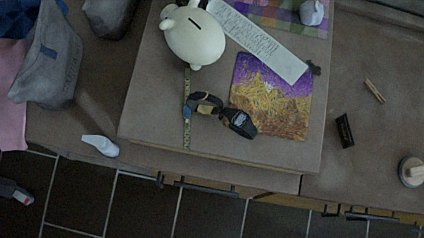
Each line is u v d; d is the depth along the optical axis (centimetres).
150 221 166.5
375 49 92.1
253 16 80.4
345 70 90.2
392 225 169.1
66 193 168.0
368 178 83.8
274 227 167.7
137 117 74.2
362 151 85.3
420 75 90.9
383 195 82.9
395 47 92.5
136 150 83.7
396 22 92.9
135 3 88.0
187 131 73.7
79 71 87.7
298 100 76.0
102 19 79.0
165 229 165.9
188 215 167.8
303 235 167.1
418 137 86.7
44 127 84.1
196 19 68.2
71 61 80.6
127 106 74.7
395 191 83.2
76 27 90.6
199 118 74.6
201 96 69.3
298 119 75.0
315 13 76.5
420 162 83.3
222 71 77.1
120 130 73.4
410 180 82.2
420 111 88.4
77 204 167.0
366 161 84.8
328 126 86.5
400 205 82.4
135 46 89.7
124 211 167.2
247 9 80.8
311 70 77.5
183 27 68.0
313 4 76.7
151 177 171.4
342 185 83.3
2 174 168.6
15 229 162.6
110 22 81.2
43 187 168.1
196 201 169.5
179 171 82.9
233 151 73.2
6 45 88.0
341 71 90.1
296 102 75.9
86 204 167.2
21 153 171.6
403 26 93.8
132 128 73.6
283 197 123.1
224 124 74.5
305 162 73.2
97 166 171.6
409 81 90.3
